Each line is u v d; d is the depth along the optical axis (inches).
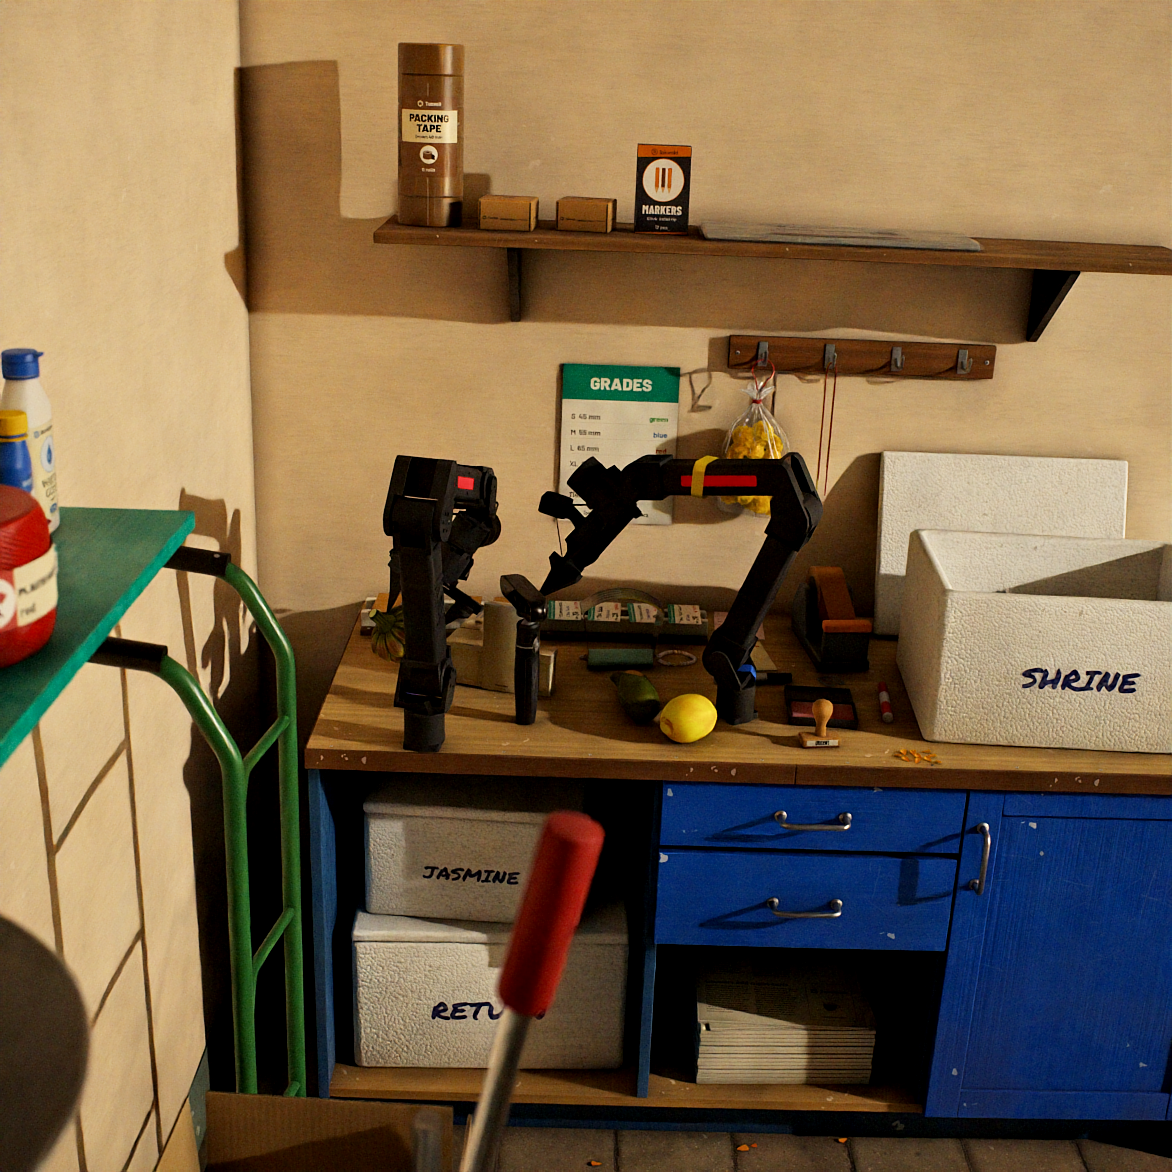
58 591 50.11
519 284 103.97
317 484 111.43
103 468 75.53
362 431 110.13
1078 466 110.04
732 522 112.48
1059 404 109.57
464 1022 100.95
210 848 101.29
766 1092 101.05
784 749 92.61
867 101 102.58
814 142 103.48
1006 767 91.31
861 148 103.61
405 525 84.83
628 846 120.80
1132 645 91.38
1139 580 102.90
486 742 92.02
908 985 104.07
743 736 94.14
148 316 82.42
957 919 94.78
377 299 106.97
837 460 110.93
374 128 103.10
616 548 113.13
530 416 109.79
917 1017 101.06
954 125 103.11
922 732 94.61
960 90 102.34
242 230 104.41
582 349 108.19
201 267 93.53
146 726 84.89
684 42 101.31
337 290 106.75
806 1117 103.06
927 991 98.60
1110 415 109.85
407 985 99.83
